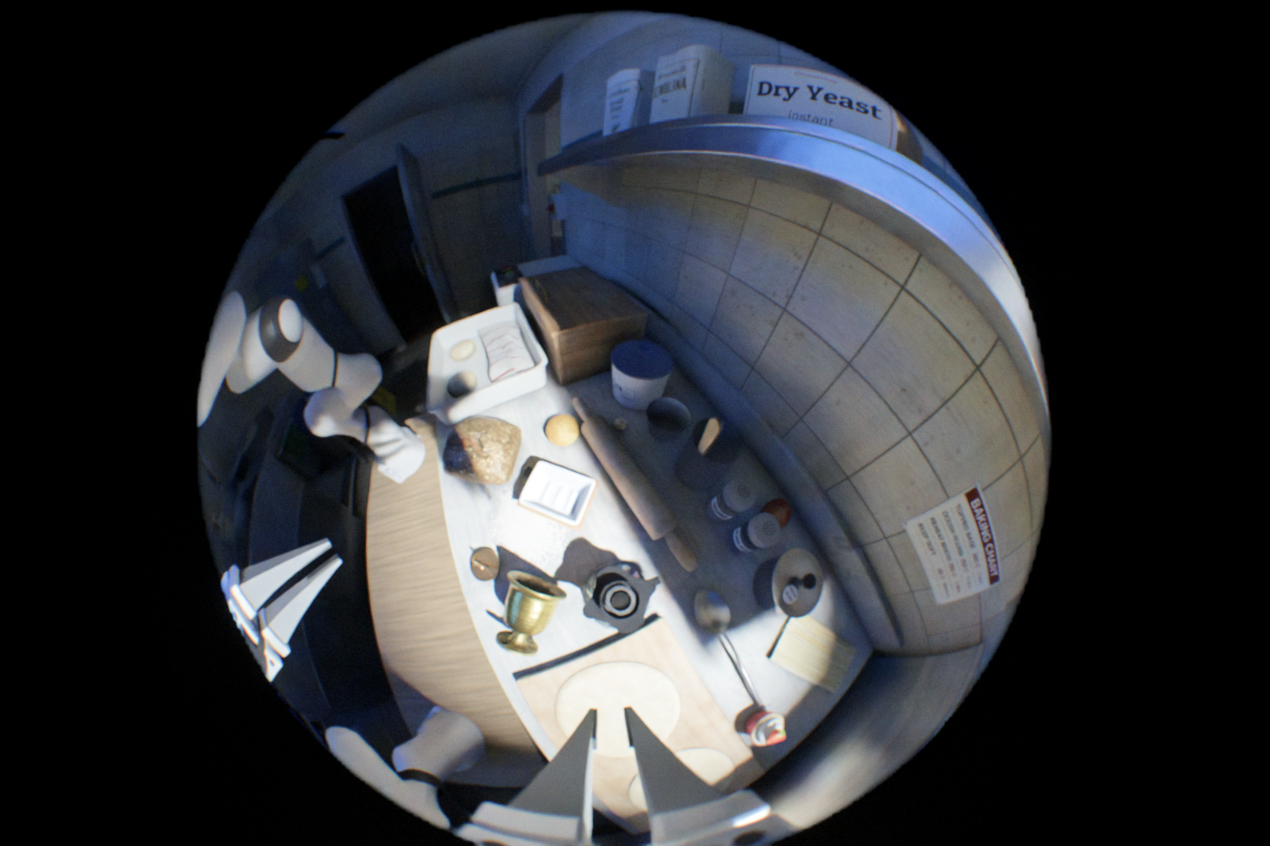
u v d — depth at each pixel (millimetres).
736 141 79
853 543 319
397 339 1924
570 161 251
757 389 470
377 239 1906
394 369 1882
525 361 579
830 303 254
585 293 565
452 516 388
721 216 332
